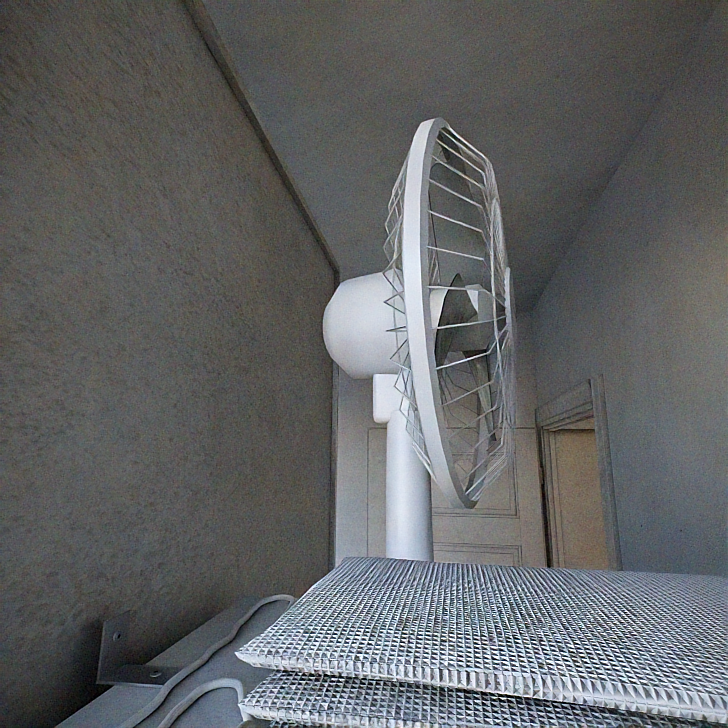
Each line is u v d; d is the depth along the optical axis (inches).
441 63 46.25
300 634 6.62
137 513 16.91
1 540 11.82
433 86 48.99
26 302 12.64
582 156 60.00
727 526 40.69
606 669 5.67
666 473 50.96
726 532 40.87
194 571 20.66
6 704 11.97
